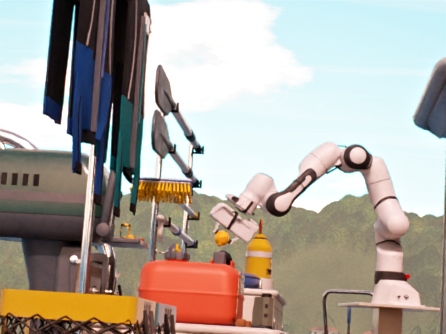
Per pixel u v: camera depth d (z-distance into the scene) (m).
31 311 2.076
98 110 2.534
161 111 4.359
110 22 2.583
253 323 4.176
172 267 3.334
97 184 2.549
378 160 5.086
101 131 2.535
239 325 3.299
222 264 3.360
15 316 2.075
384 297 4.995
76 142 2.310
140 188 4.416
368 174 5.080
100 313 2.069
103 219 3.814
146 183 4.445
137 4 2.946
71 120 2.503
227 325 3.353
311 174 4.989
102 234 3.803
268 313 4.150
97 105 2.456
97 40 2.475
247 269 5.470
